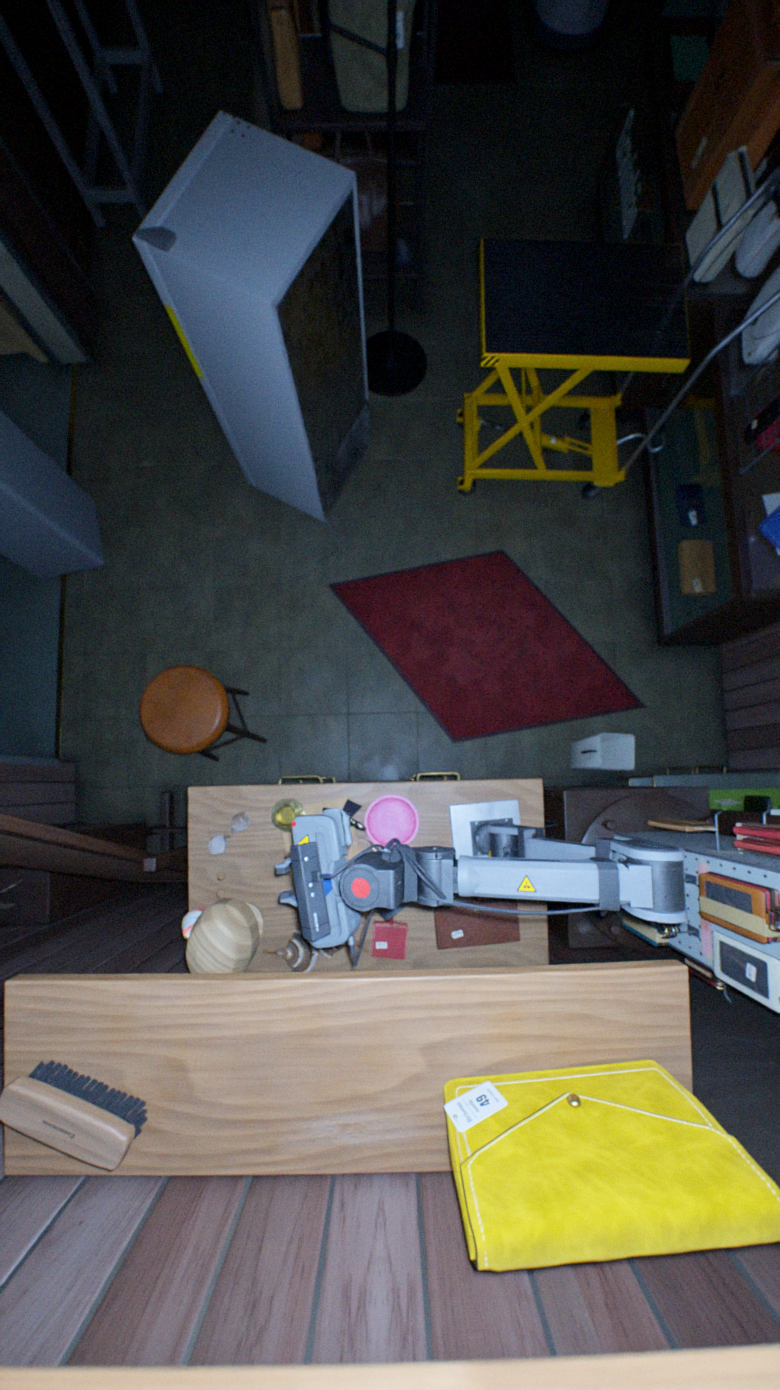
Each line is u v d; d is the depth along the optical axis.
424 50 1.307
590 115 1.916
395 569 1.776
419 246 1.612
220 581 1.772
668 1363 0.129
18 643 1.755
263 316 0.974
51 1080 0.387
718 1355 0.130
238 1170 0.401
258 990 0.412
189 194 0.950
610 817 0.910
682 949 0.690
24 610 1.763
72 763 1.700
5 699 1.740
